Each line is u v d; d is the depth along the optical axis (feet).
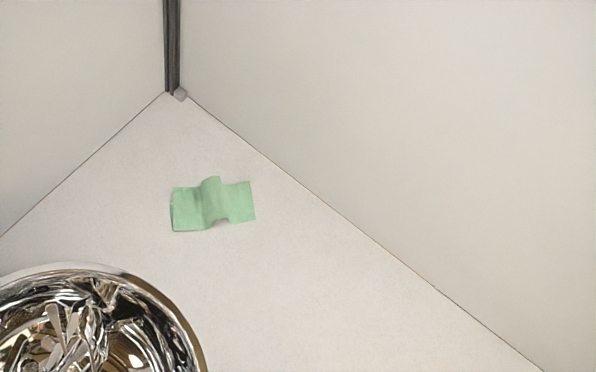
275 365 3.376
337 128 3.194
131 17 3.119
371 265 3.700
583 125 2.228
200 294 3.473
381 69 2.682
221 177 3.787
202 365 2.954
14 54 2.571
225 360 3.347
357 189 3.484
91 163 3.695
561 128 2.298
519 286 3.159
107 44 3.095
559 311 3.094
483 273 3.281
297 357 3.412
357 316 3.559
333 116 3.143
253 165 3.853
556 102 2.231
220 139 3.893
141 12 3.165
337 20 2.642
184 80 3.864
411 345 3.537
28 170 3.236
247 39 3.145
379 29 2.526
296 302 3.538
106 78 3.294
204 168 3.794
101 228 3.541
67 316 3.223
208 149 3.851
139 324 3.210
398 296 3.646
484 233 3.034
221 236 3.631
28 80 2.757
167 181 3.722
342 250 3.711
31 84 2.794
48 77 2.865
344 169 3.424
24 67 2.677
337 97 3.013
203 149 3.846
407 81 2.634
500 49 2.224
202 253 3.572
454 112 2.587
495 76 2.322
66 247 3.466
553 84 2.186
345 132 3.174
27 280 3.012
